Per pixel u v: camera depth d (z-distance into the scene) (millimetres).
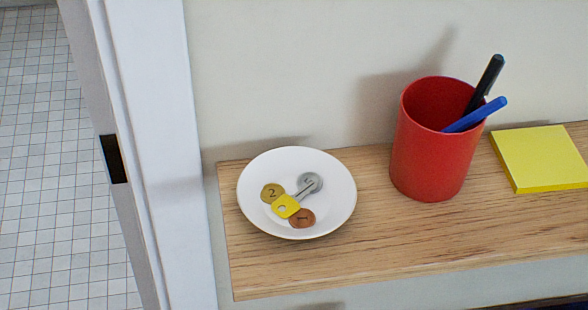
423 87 614
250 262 582
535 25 602
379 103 641
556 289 987
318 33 567
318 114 638
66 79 2477
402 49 596
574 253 612
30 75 2487
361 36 577
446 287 929
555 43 622
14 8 2761
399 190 637
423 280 904
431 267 588
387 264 584
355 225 612
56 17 2728
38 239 1997
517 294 979
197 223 710
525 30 604
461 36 596
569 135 695
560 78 658
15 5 2766
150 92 567
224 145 647
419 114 640
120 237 2006
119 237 2006
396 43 590
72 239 1998
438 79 610
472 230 610
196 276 783
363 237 603
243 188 611
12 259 1948
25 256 1956
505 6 580
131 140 623
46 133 2290
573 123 707
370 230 608
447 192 621
